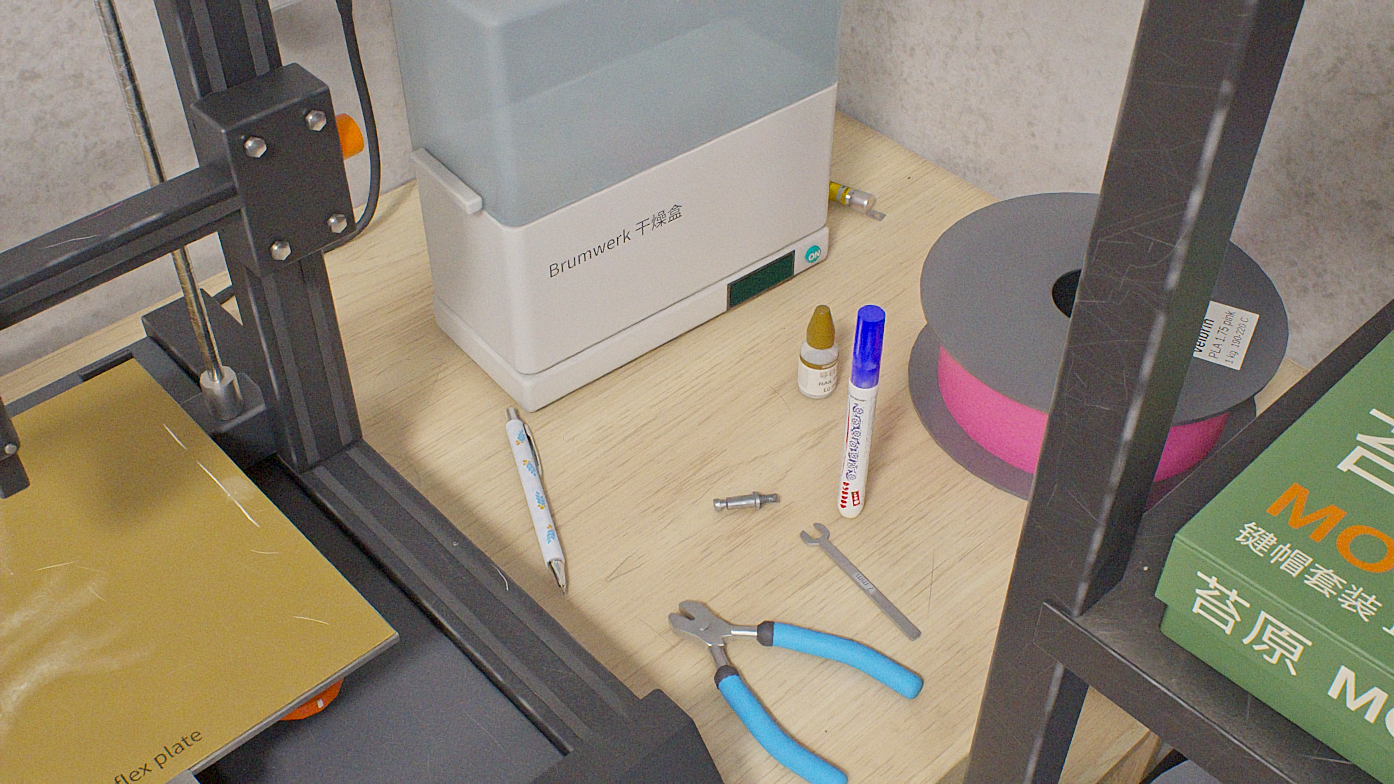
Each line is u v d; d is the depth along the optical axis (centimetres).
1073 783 106.9
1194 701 49.0
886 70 104.6
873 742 68.7
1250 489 49.0
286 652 60.8
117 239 56.7
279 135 59.2
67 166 85.0
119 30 58.3
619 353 86.2
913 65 102.4
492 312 81.5
